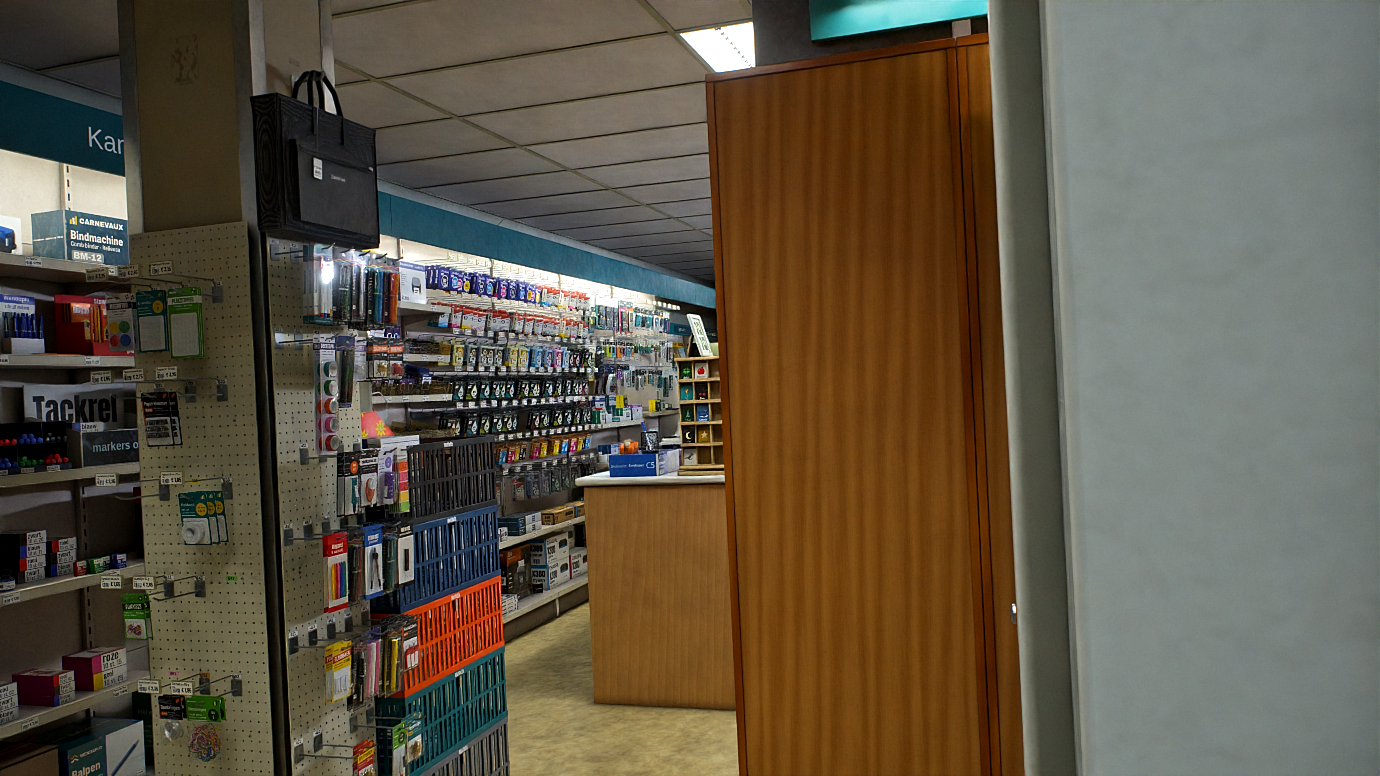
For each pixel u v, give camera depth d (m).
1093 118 0.150
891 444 2.012
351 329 2.880
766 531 2.091
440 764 3.059
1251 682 0.145
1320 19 0.141
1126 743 0.150
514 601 6.011
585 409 7.364
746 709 2.110
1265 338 0.144
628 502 4.590
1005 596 1.952
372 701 2.894
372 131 2.872
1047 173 0.175
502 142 4.950
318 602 2.692
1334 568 0.142
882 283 2.013
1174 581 0.148
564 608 6.664
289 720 2.592
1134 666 0.149
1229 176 0.145
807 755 2.072
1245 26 0.144
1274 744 0.144
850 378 2.035
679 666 4.528
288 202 2.529
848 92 2.027
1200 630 0.147
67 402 3.569
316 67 2.819
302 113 2.591
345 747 2.770
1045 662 0.180
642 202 6.682
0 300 3.213
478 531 3.341
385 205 4.807
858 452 2.032
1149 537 0.149
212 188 2.616
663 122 4.726
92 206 3.755
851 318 2.032
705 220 7.510
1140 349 0.149
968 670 1.974
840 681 2.050
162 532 2.655
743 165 2.094
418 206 5.078
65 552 3.361
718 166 2.110
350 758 2.544
